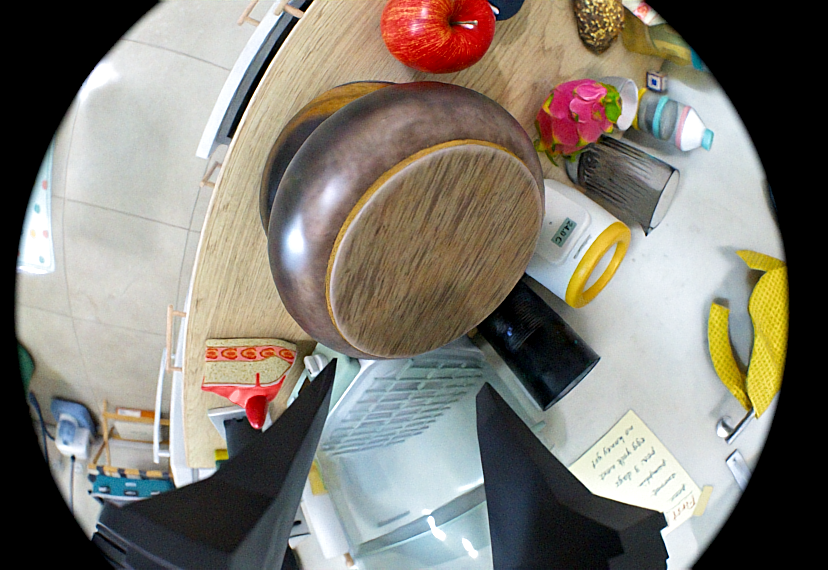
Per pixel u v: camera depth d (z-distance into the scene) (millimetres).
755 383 119
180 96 515
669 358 260
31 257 394
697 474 181
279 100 147
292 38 118
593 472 303
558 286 285
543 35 169
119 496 704
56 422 779
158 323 968
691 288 245
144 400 1163
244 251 211
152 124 517
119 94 374
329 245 113
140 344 965
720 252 208
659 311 282
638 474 251
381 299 145
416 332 181
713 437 180
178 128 580
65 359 704
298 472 62
